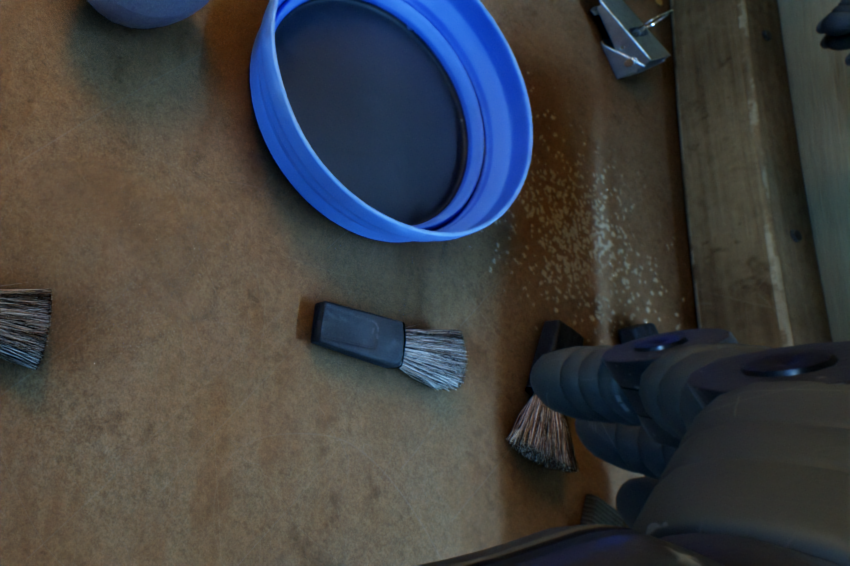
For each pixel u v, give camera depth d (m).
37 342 0.198
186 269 0.244
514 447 0.284
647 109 0.396
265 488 0.233
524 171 0.284
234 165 0.265
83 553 0.203
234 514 0.226
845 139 0.356
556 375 0.083
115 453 0.215
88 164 0.239
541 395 0.086
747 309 0.338
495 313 0.303
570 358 0.082
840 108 0.362
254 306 0.251
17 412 0.206
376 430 0.259
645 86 0.401
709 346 0.064
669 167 0.389
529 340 0.307
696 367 0.061
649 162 0.382
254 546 0.226
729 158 0.368
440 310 0.289
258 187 0.267
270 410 0.242
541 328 0.312
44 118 0.237
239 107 0.274
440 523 0.259
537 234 0.329
